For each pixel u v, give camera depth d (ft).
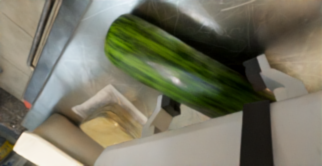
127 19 0.448
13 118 7.793
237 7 0.414
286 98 0.322
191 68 0.427
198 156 0.336
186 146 0.365
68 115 1.209
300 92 0.314
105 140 0.995
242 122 0.313
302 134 0.257
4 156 16.013
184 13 0.467
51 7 1.093
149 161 0.402
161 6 0.476
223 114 0.448
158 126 0.530
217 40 0.484
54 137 1.128
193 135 0.369
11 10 4.252
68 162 1.892
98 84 0.830
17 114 7.904
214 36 0.480
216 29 0.465
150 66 0.435
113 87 0.803
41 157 1.776
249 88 0.440
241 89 0.434
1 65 6.434
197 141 0.355
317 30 0.390
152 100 0.765
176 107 0.547
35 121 1.572
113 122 0.822
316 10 0.368
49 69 1.267
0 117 7.564
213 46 0.500
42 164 1.766
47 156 1.804
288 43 0.427
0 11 4.426
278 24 0.407
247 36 0.449
